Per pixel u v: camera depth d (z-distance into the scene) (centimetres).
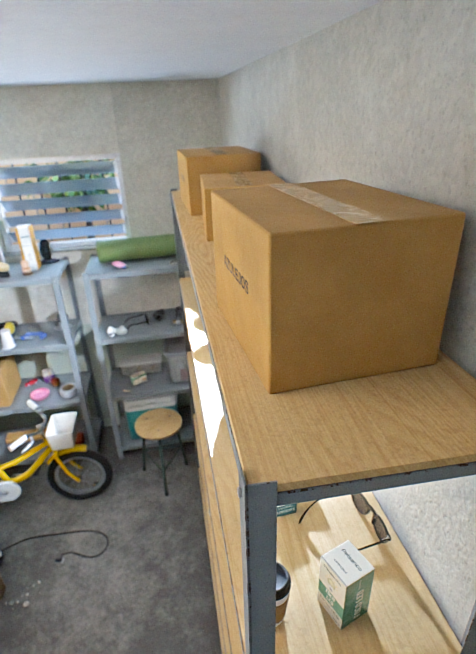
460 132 60.3
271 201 65.9
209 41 113.5
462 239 62.2
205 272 105.1
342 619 72.9
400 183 76.6
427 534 80.2
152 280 303.7
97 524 267.7
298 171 131.1
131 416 310.4
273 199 67.2
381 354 61.0
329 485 46.7
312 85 112.6
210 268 107.5
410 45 69.5
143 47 118.5
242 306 66.6
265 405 57.6
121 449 313.3
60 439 252.1
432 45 64.2
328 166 107.9
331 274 53.6
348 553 74.1
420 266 56.3
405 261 55.4
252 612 53.7
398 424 53.1
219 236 75.4
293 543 89.3
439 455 48.2
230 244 68.3
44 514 276.1
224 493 101.6
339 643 72.4
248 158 156.4
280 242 50.2
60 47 111.5
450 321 66.9
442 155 64.6
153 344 325.6
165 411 289.8
